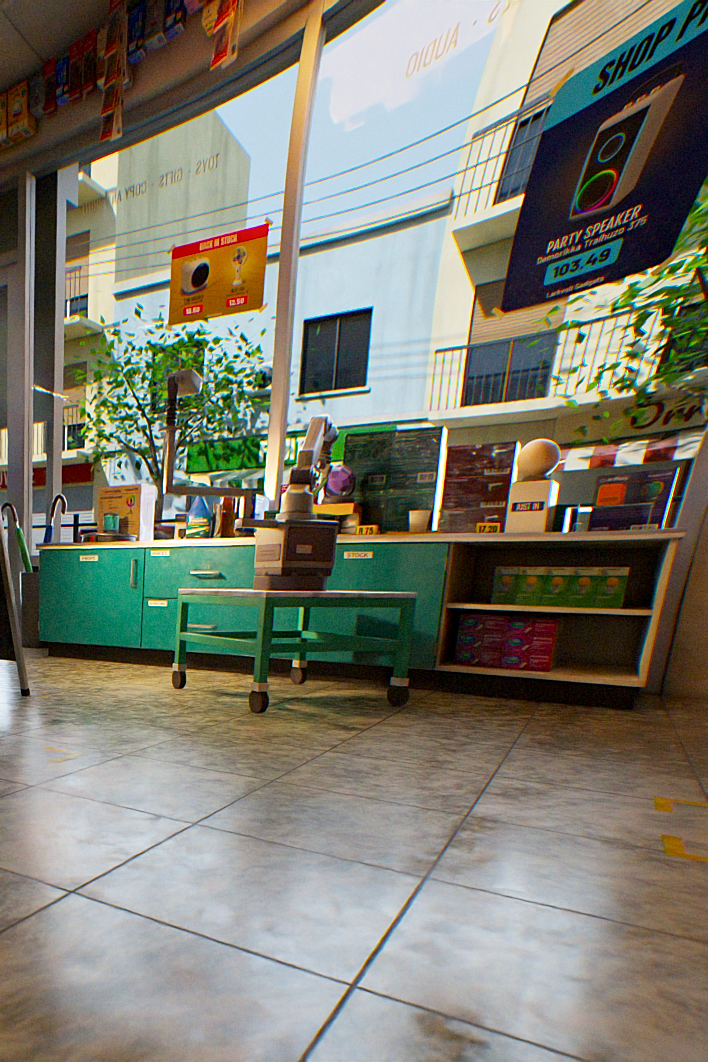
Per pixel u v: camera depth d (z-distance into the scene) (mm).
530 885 939
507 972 725
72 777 1418
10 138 3832
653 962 751
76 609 3484
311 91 3095
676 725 2068
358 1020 643
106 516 3521
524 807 1273
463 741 1807
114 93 3154
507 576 2491
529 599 2461
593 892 919
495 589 2520
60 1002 663
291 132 3132
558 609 2366
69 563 3465
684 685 2603
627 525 2541
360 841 1092
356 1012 656
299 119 3108
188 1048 601
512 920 839
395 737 1842
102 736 1800
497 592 2518
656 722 2110
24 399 4199
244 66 3215
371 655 2715
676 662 2605
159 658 3322
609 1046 611
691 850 1076
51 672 3056
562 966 738
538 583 2437
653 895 914
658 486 2480
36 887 907
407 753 1669
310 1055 595
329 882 940
